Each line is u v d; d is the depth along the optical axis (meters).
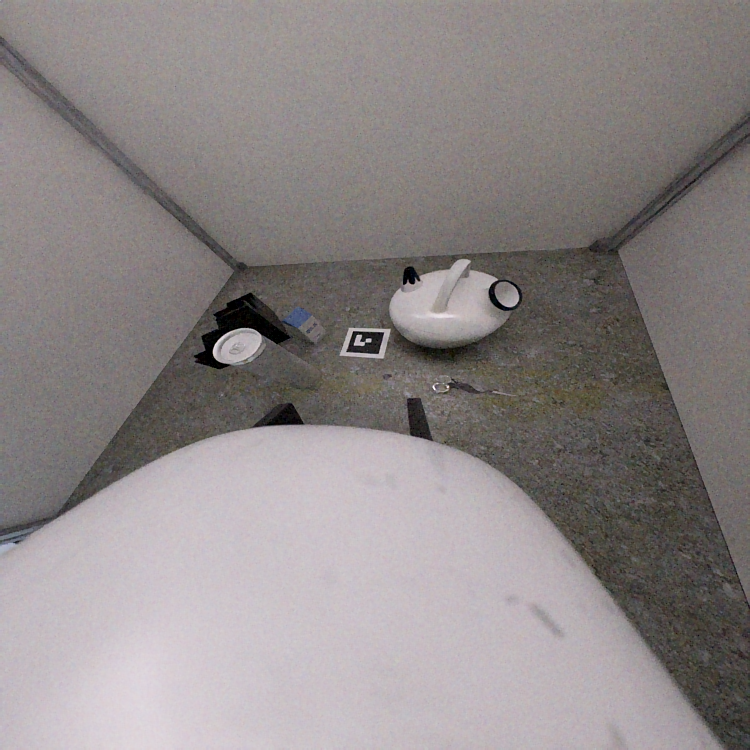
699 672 0.157
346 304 0.410
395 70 0.207
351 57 0.203
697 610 0.170
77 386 0.324
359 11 0.179
